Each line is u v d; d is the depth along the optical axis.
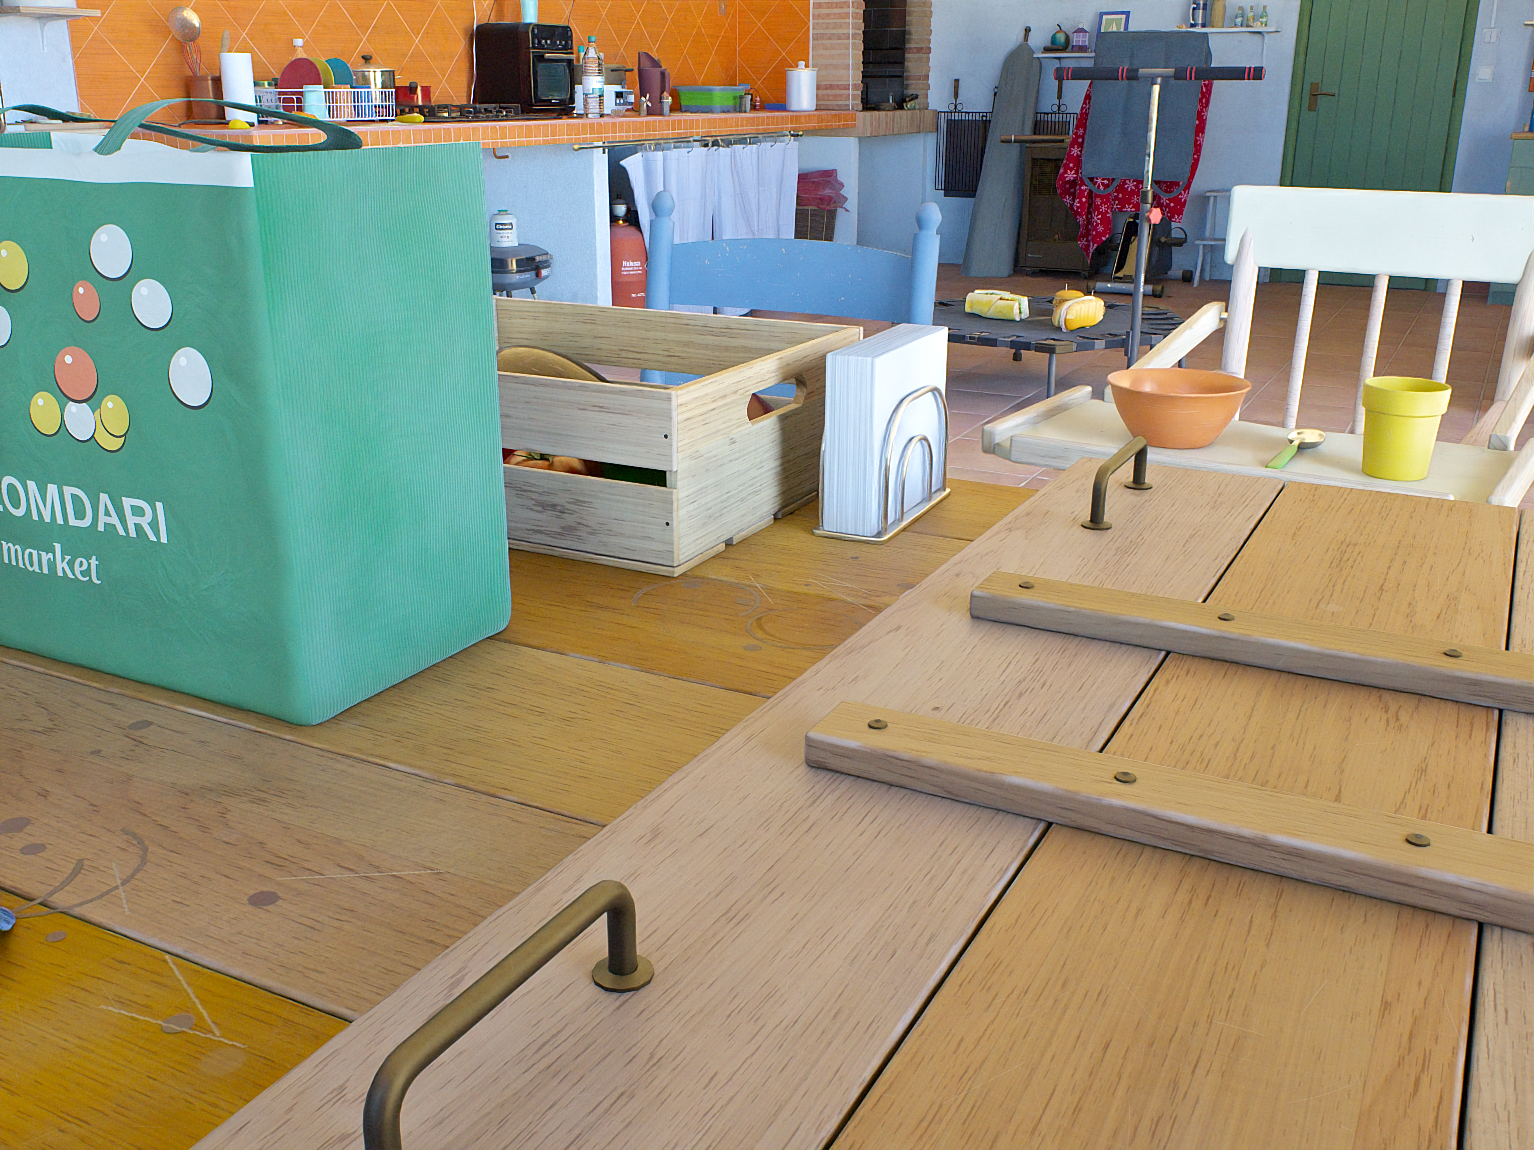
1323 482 1.133
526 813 0.625
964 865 0.524
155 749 0.684
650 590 0.901
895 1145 0.385
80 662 0.776
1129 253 7.756
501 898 0.559
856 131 7.970
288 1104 0.401
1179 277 8.244
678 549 0.922
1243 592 0.807
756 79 8.151
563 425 0.931
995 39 8.594
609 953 0.455
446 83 6.065
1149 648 0.726
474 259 0.760
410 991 0.451
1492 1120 0.395
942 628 0.753
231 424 0.668
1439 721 0.643
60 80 4.513
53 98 4.502
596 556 0.949
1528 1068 0.416
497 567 0.816
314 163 0.650
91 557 0.741
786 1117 0.396
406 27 5.807
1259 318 6.961
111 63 4.652
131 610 0.741
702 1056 0.421
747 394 0.975
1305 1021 0.437
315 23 5.383
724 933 0.482
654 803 0.569
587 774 0.660
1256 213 1.654
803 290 1.729
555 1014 0.440
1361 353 6.051
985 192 8.429
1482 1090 0.407
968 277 8.432
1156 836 0.534
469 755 0.679
